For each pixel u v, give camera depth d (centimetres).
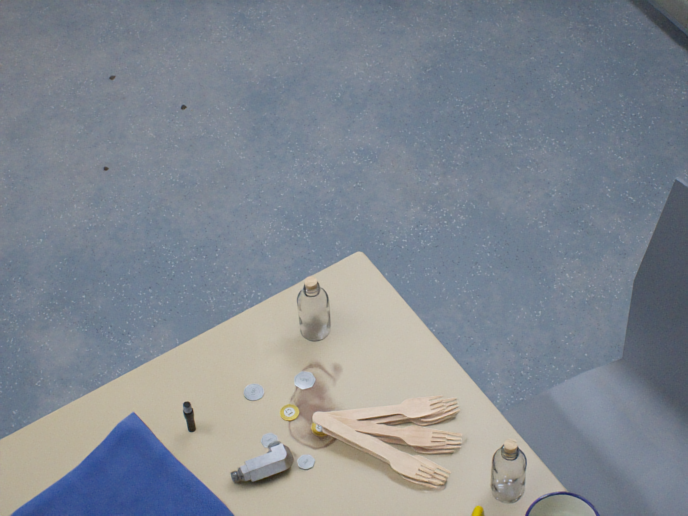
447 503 192.6
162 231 314.9
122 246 313.1
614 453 229.9
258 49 344.1
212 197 319.7
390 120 330.2
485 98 332.8
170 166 325.1
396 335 207.7
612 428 232.4
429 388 202.5
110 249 312.7
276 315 210.4
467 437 198.0
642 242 308.4
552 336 296.0
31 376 295.5
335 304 211.1
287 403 202.1
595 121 327.7
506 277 304.7
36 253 312.9
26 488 196.2
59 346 299.3
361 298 211.5
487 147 324.6
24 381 294.9
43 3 355.6
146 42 346.8
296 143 327.4
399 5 350.5
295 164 324.0
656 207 313.4
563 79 335.1
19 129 332.9
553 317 298.6
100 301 305.2
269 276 307.1
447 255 308.4
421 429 197.5
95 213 318.4
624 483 226.8
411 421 199.3
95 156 327.5
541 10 347.7
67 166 326.2
